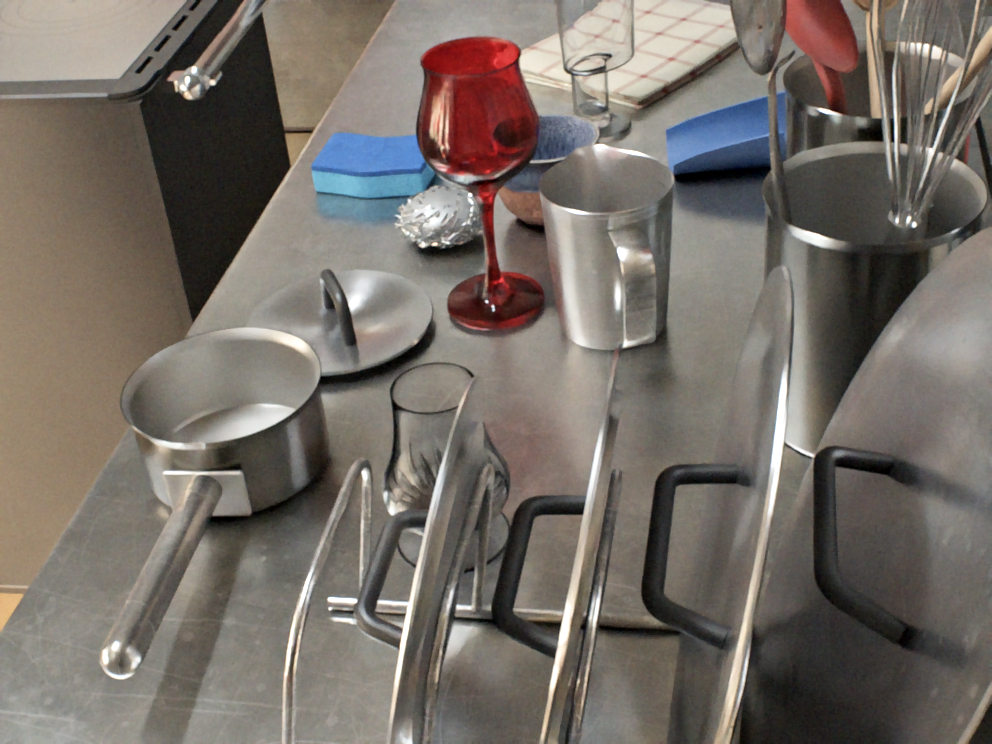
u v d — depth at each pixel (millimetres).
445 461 616
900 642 586
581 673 615
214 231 1818
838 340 837
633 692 753
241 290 1131
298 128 3503
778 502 867
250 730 755
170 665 799
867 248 796
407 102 1400
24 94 1609
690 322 1037
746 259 1102
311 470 911
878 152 896
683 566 828
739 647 524
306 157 1319
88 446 1887
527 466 917
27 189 1674
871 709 584
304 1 3312
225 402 988
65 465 1912
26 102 1610
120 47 1703
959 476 592
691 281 1083
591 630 618
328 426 971
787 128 987
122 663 736
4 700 788
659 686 755
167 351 949
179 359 955
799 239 820
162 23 1757
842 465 666
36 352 1810
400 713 617
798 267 830
